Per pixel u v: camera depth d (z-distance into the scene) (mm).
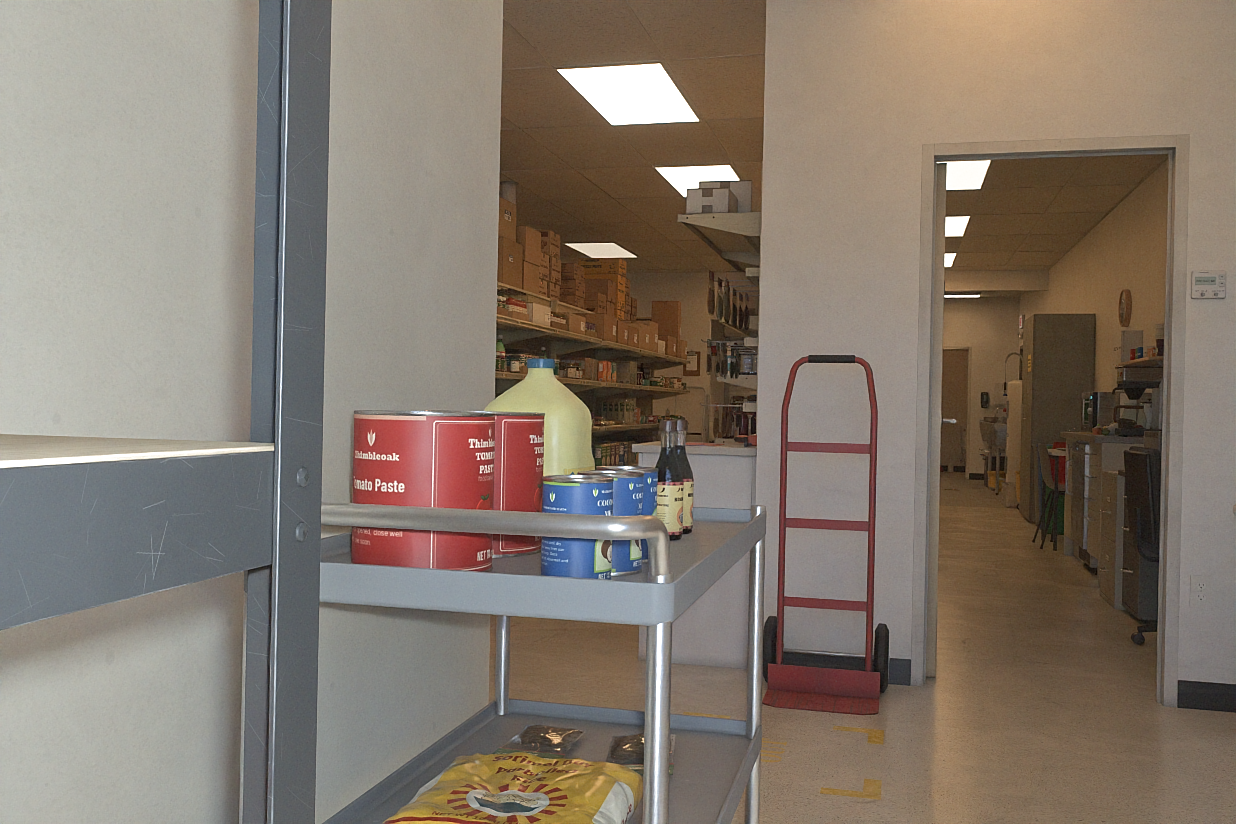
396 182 1618
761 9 4918
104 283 1029
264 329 502
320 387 494
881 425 4189
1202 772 3216
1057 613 5729
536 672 4240
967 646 4876
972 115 4109
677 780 1584
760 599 1789
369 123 1533
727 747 1742
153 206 1094
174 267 1128
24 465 336
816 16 4256
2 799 924
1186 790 3058
